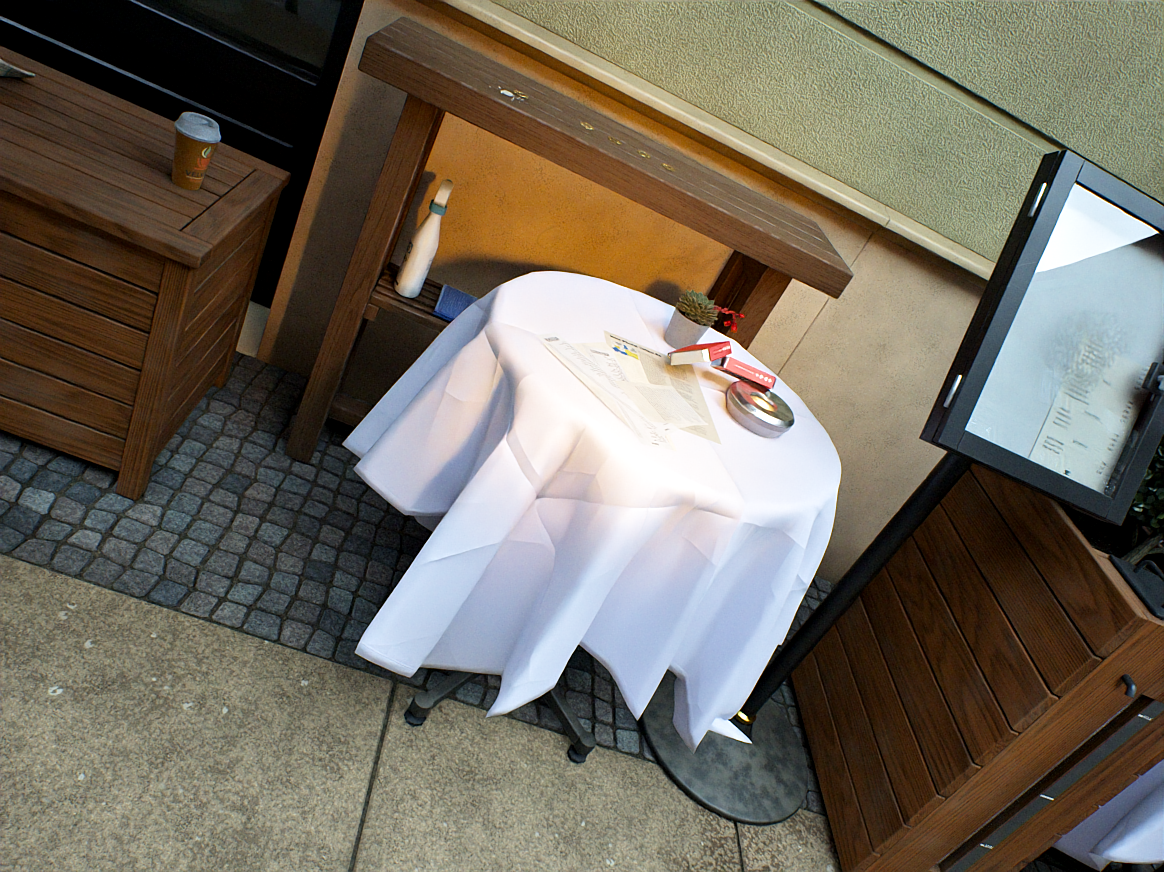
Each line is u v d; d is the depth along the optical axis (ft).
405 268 5.889
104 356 4.916
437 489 4.433
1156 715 4.591
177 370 5.196
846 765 5.836
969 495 5.695
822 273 5.472
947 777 4.952
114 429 5.152
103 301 4.704
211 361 6.040
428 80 4.862
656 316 5.084
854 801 5.614
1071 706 4.554
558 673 4.057
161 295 4.663
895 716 5.558
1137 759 4.793
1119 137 6.316
